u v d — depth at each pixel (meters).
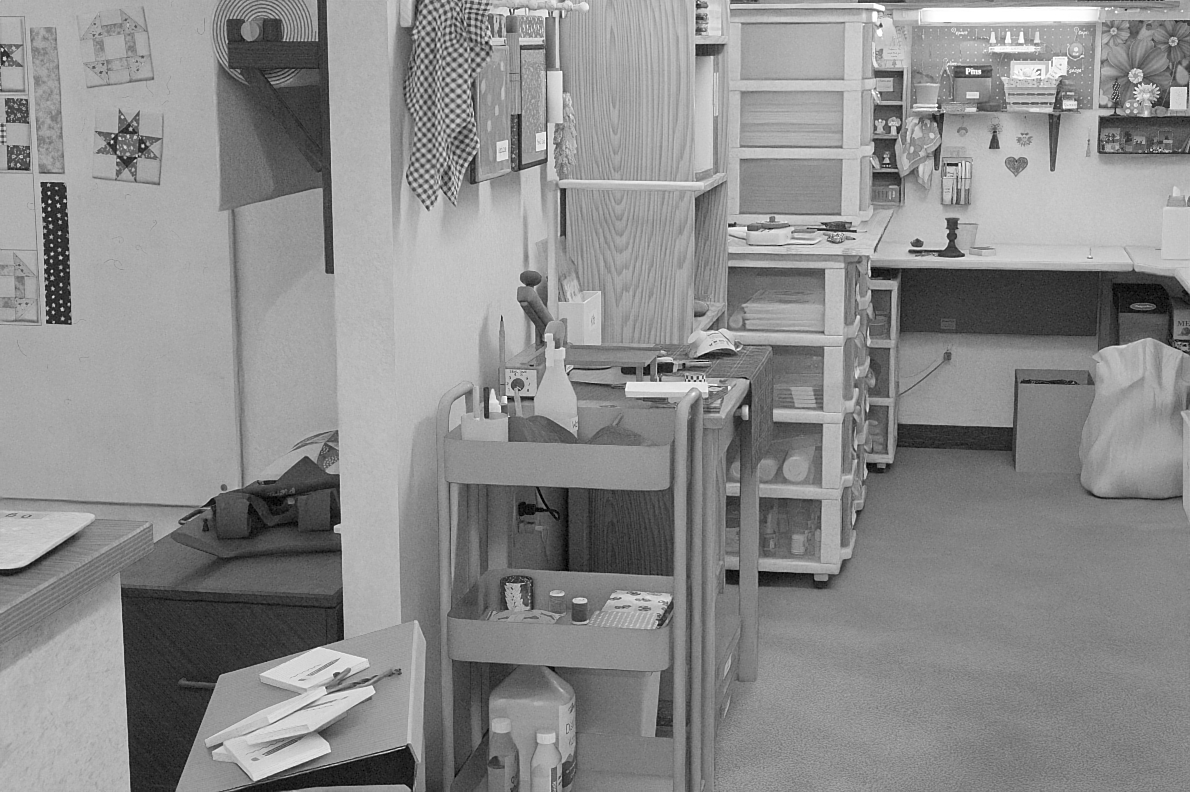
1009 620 4.922
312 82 3.440
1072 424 6.547
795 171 5.606
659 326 4.450
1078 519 5.949
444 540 3.367
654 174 4.392
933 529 5.836
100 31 4.445
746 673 4.455
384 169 3.163
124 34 4.435
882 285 6.430
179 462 4.595
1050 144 6.734
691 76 4.338
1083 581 5.272
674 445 3.266
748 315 5.130
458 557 3.657
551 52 4.039
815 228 5.438
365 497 3.268
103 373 4.592
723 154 4.967
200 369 4.544
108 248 4.535
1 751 1.934
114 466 4.628
